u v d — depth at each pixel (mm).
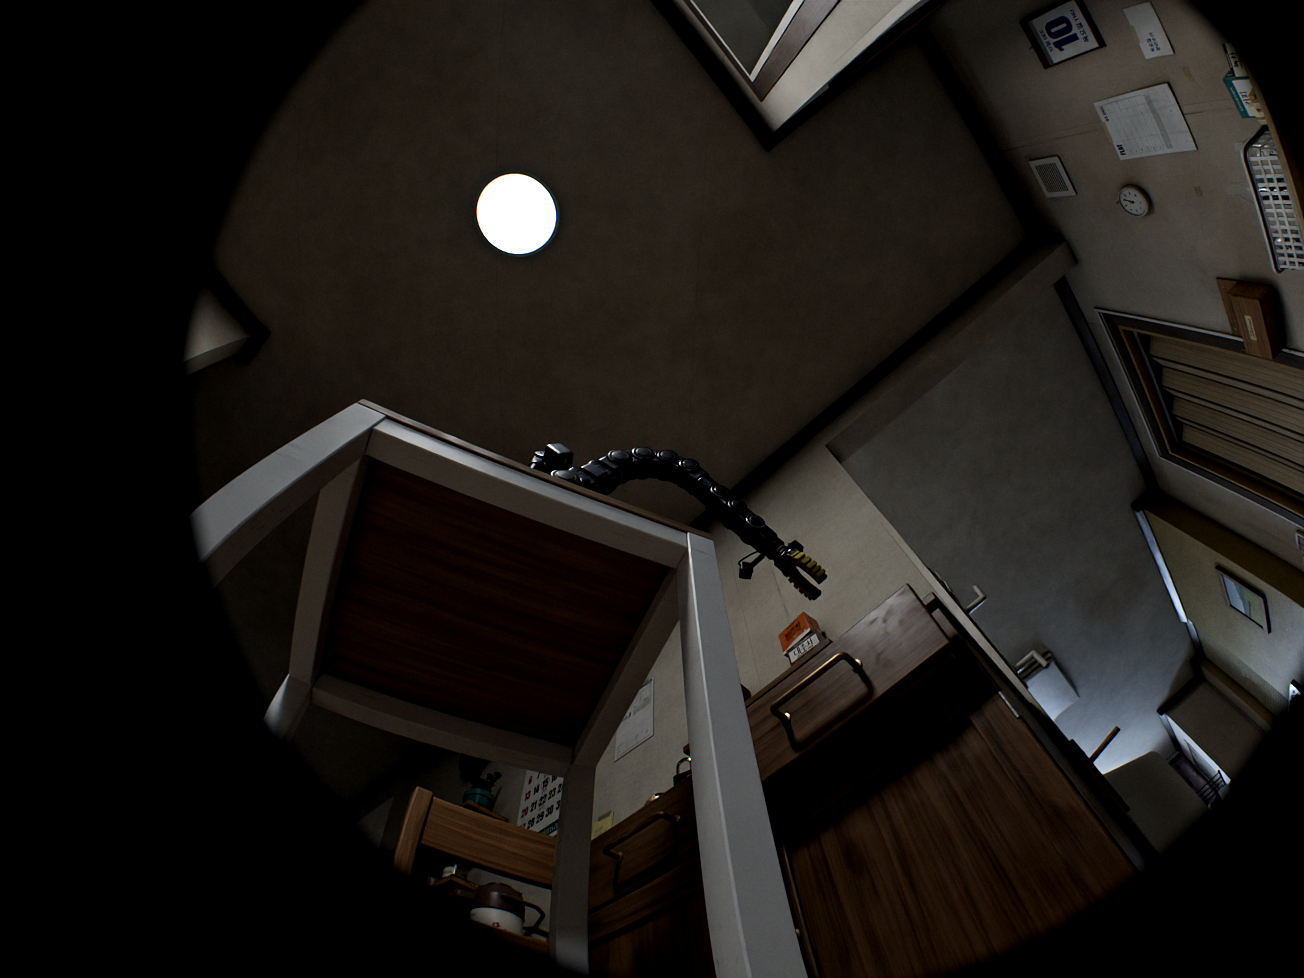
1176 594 3246
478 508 589
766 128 1841
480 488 546
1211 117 1150
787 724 696
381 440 508
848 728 645
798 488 2032
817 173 1973
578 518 581
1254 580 2211
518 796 1679
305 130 1535
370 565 581
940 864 487
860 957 451
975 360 2376
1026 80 1631
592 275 1922
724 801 325
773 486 2175
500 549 610
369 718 607
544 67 1664
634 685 672
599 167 1809
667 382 2110
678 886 641
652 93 1766
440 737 638
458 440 569
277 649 2100
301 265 1676
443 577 606
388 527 572
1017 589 2911
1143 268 1803
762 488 2225
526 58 1642
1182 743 3896
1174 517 2698
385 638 615
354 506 543
